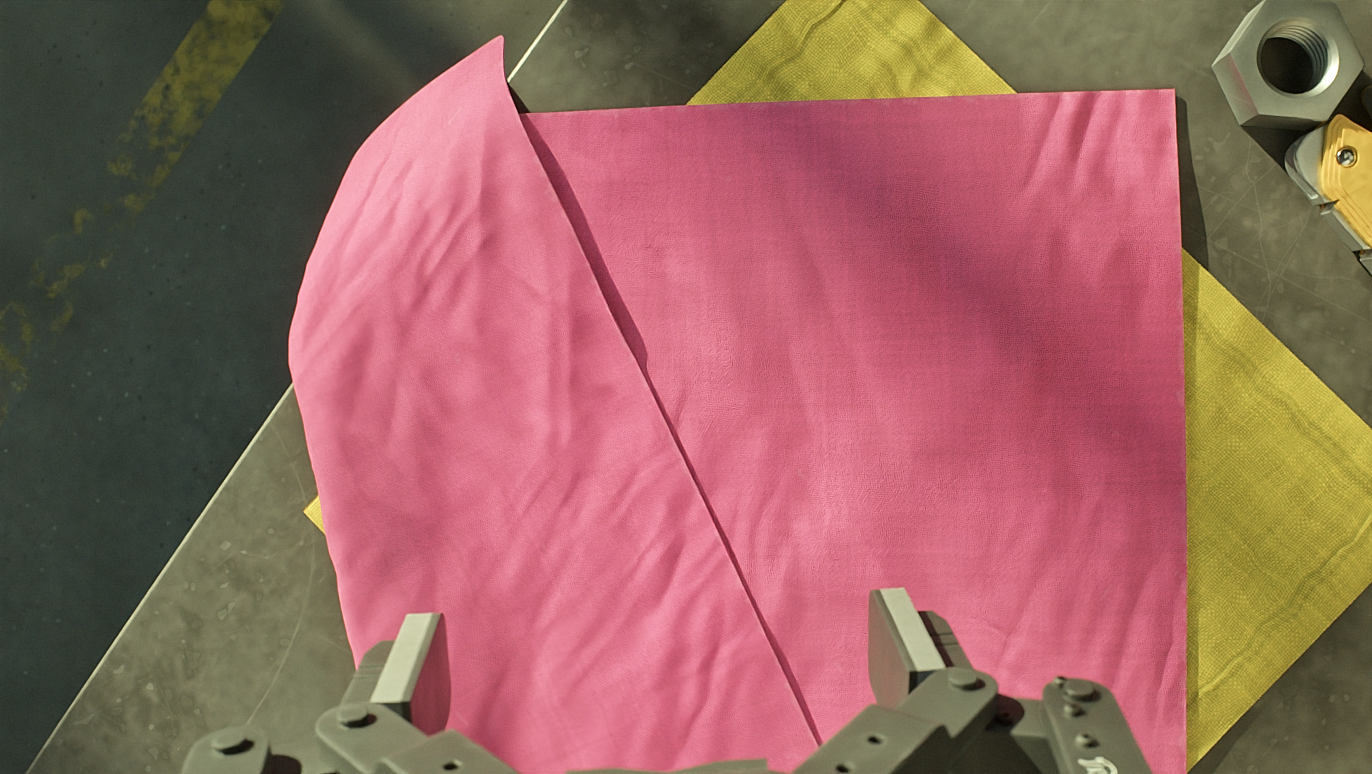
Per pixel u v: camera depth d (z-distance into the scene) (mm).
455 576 323
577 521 322
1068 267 311
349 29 1268
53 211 1299
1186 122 312
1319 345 308
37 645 1298
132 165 1291
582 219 324
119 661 338
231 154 1280
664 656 319
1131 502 310
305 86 1273
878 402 316
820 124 318
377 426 322
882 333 316
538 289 324
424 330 326
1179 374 309
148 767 337
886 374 316
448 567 323
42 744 1297
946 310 314
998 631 313
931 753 176
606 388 322
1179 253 309
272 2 1276
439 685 225
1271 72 310
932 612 236
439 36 1259
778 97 321
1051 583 311
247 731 186
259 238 1276
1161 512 309
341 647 332
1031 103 313
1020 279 312
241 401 1277
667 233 321
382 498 320
